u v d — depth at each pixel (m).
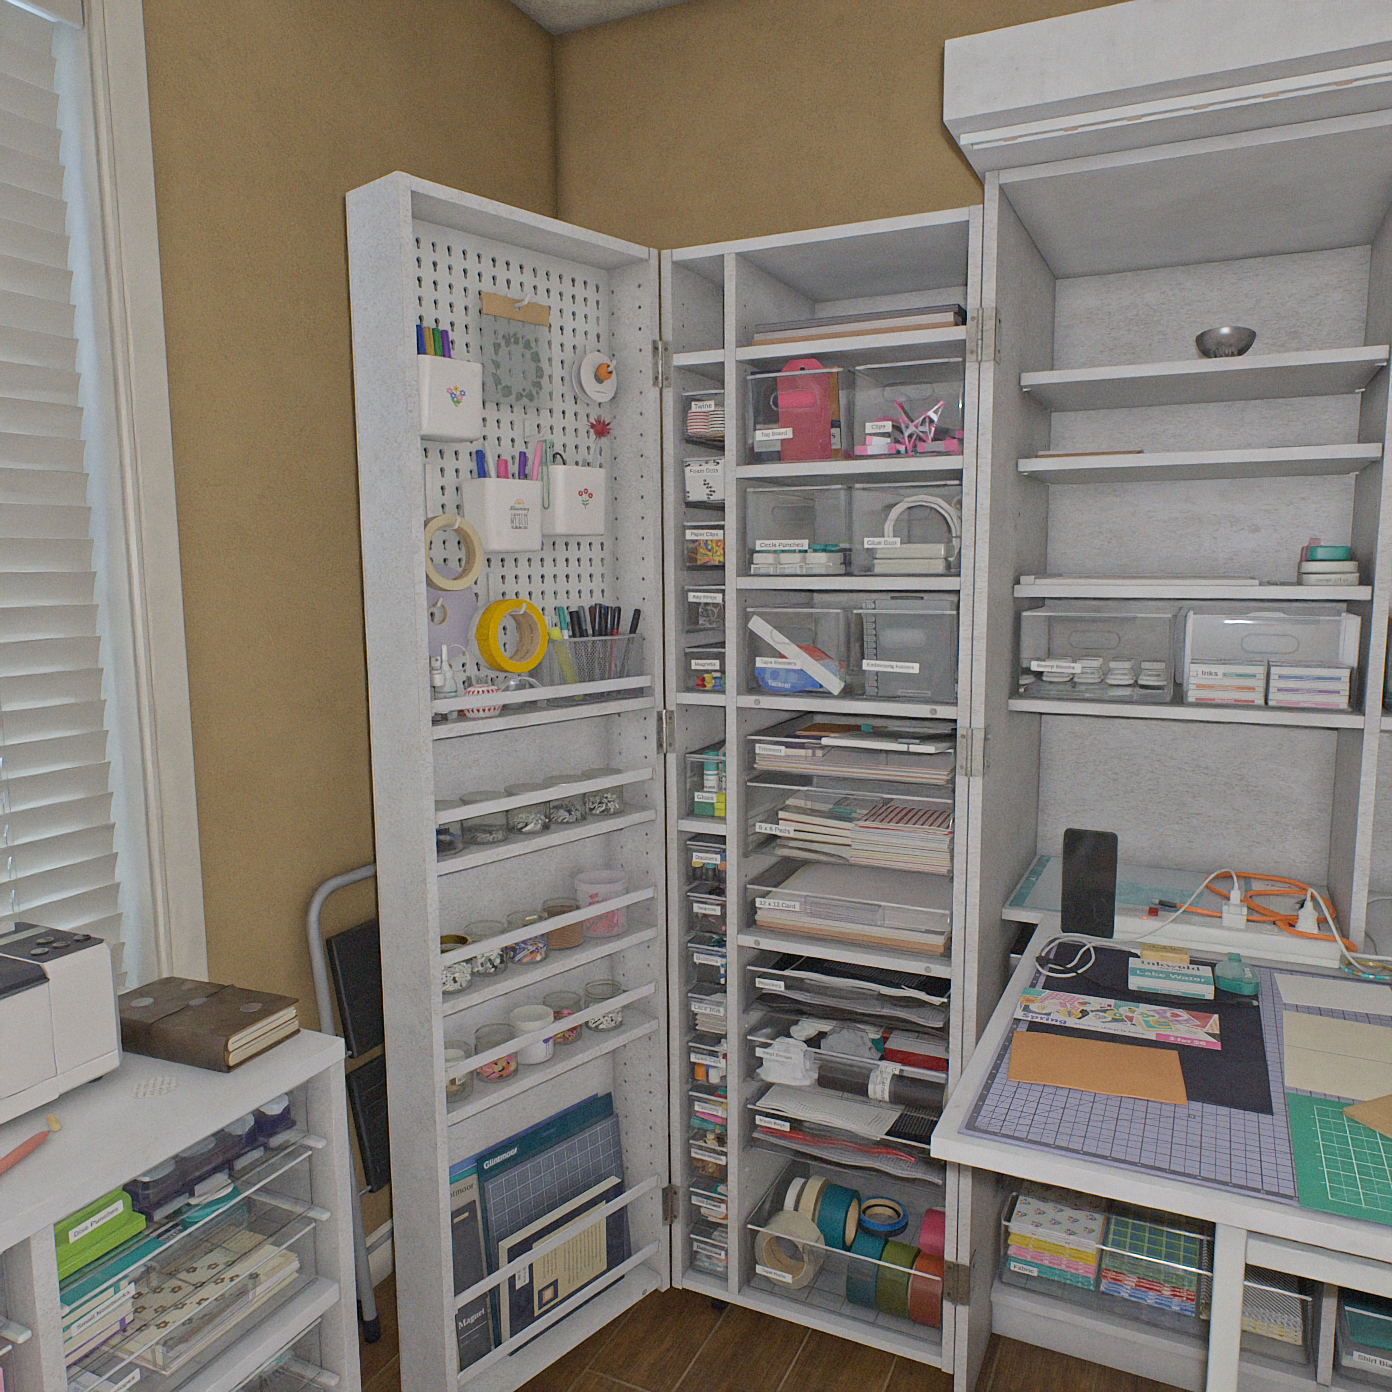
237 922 1.672
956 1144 1.040
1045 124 1.269
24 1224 0.952
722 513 1.857
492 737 1.627
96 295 1.435
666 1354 1.805
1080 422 1.930
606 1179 1.824
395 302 1.339
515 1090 1.570
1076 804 2.012
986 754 1.543
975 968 1.572
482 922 1.641
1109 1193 0.982
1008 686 1.689
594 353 1.658
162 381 1.490
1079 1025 1.285
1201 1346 1.692
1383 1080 1.149
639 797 1.770
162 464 1.497
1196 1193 0.952
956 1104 1.110
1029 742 1.910
